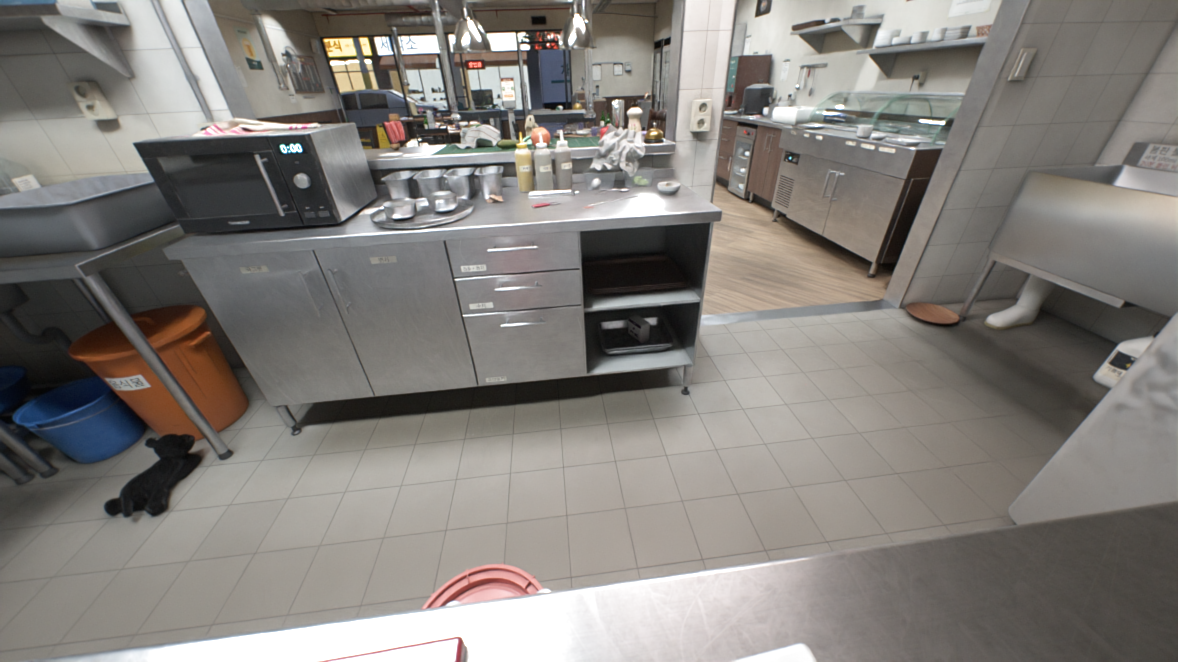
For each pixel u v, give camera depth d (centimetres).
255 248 124.5
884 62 318.8
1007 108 186.6
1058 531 37.0
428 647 29.7
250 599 113.9
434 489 143.7
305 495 143.2
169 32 138.3
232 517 136.6
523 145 159.1
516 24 905.1
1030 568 34.3
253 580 118.4
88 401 166.9
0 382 165.3
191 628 108.0
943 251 224.7
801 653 27.4
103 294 120.1
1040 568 34.3
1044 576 33.8
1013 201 194.8
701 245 153.1
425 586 115.6
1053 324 221.5
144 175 153.9
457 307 146.4
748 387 185.3
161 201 142.3
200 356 159.8
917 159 233.6
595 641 31.0
